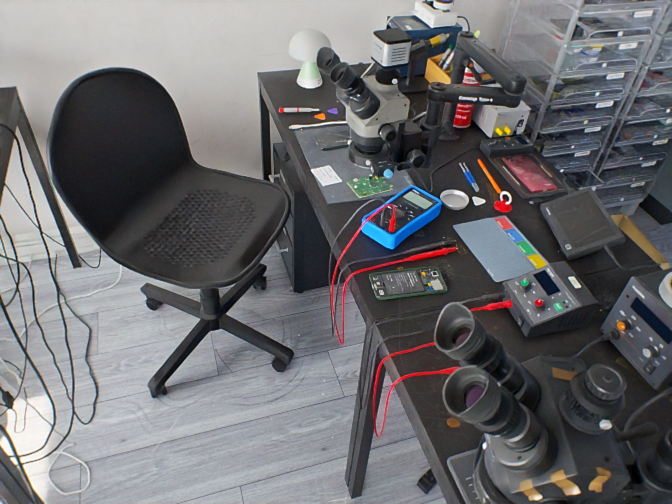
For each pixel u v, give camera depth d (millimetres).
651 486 625
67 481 1505
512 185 1378
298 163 1421
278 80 1748
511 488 531
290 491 1519
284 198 1632
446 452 842
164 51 1788
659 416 910
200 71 1869
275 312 1996
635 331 953
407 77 1739
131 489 1498
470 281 1121
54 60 1703
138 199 1557
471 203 1319
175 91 1889
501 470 569
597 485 511
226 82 1924
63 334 1870
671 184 2397
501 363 523
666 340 895
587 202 1246
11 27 1607
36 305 1958
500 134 1512
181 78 1865
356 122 1147
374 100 1090
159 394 1720
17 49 1651
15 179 1924
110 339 1866
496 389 460
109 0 1639
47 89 1755
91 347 1837
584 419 521
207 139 2051
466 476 812
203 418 1668
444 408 898
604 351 1005
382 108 1103
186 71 1854
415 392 918
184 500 1485
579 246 1176
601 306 1090
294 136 1502
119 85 1461
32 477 1507
